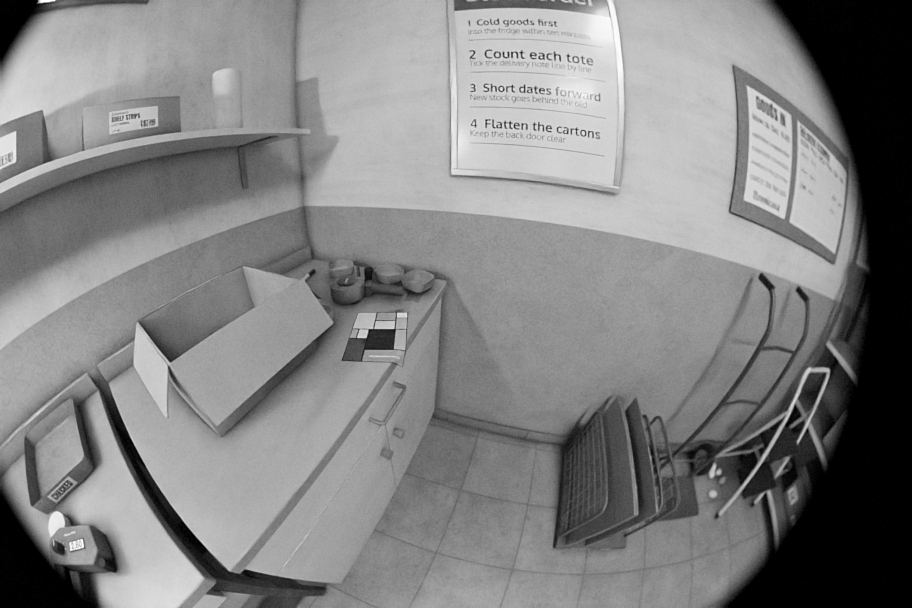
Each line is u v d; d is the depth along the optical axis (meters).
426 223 0.930
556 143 0.641
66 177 0.217
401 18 0.629
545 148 0.662
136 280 0.498
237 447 0.344
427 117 0.769
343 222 1.072
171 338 0.440
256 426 0.393
